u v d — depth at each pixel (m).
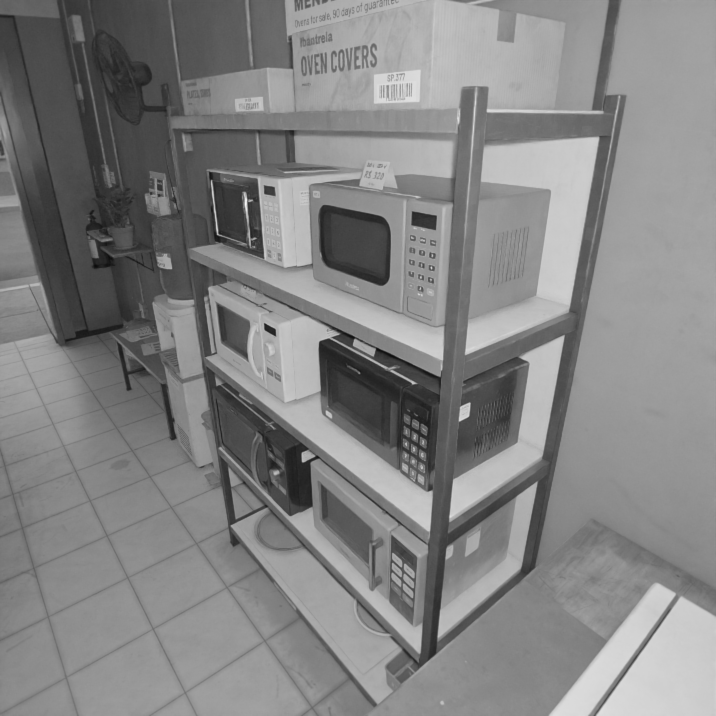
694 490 1.103
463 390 1.162
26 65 3.866
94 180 4.347
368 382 1.283
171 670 1.830
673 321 1.043
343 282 1.250
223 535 2.437
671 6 0.894
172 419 3.117
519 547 1.556
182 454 3.030
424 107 0.857
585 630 1.024
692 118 0.919
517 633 1.021
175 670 1.830
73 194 4.359
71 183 4.322
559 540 1.440
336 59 1.004
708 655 0.699
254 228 1.530
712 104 0.889
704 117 0.904
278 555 2.151
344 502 1.466
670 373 1.077
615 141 1.016
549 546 1.476
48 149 4.140
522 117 0.818
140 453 3.041
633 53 0.963
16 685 1.774
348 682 1.789
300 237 1.459
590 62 1.028
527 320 1.120
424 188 1.143
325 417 1.554
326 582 2.023
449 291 0.879
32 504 2.635
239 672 1.824
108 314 4.877
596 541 1.246
